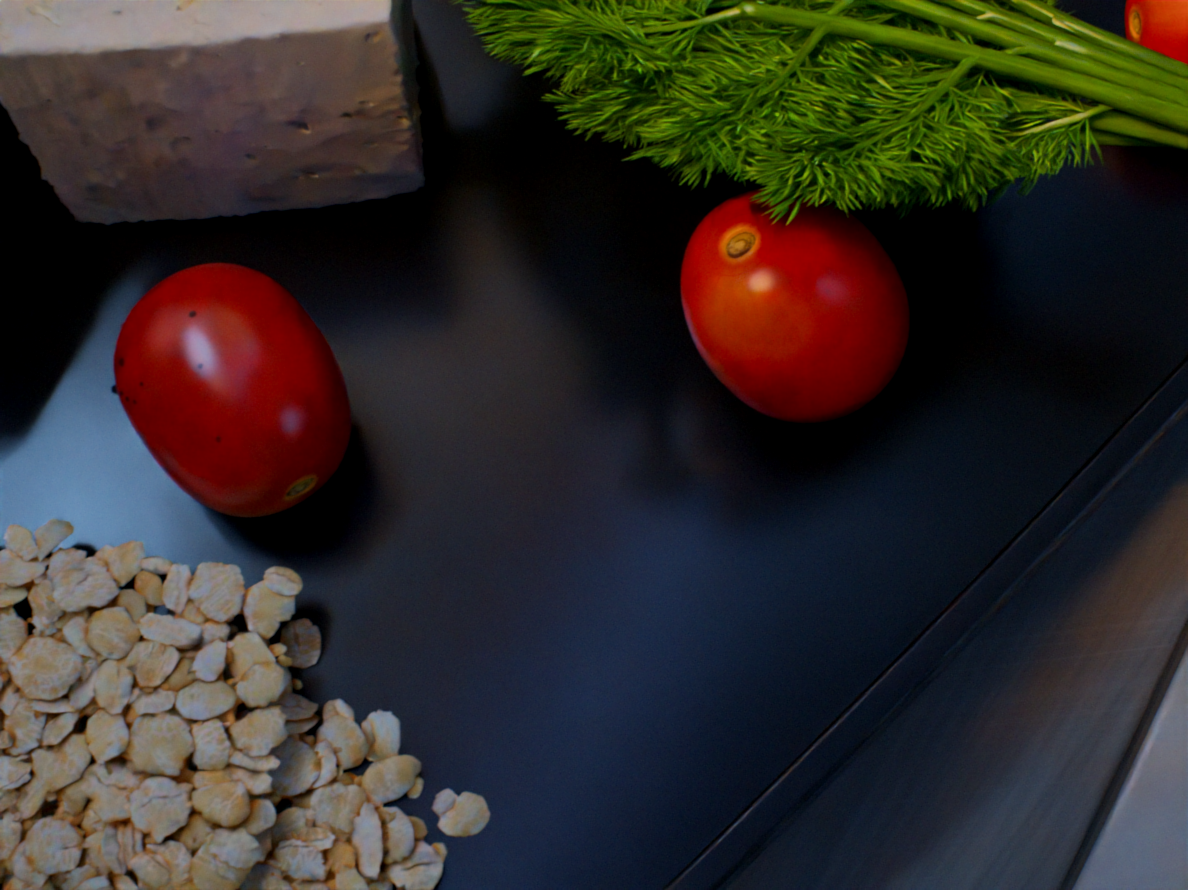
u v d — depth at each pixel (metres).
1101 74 0.363
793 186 0.322
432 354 0.427
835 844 0.396
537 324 0.429
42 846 0.375
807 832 0.397
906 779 0.401
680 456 0.417
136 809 0.376
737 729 0.394
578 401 0.422
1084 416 0.419
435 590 0.407
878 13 0.383
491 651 0.402
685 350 0.426
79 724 0.393
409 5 0.446
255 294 0.386
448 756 0.393
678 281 0.433
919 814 0.398
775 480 0.415
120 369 0.386
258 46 0.365
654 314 0.430
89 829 0.380
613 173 0.444
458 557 0.409
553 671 0.400
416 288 0.433
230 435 0.374
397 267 0.436
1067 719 0.405
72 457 0.420
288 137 0.399
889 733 0.405
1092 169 0.442
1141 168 0.442
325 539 0.411
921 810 0.398
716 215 0.381
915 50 0.361
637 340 0.428
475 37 0.459
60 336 0.431
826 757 0.346
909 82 0.364
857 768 0.402
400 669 0.400
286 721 0.393
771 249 0.368
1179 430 0.429
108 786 0.380
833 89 0.347
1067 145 0.360
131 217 0.434
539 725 0.395
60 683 0.386
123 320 0.432
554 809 0.389
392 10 0.368
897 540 0.409
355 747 0.391
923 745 0.403
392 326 0.430
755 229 0.372
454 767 0.392
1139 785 0.399
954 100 0.353
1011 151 0.363
